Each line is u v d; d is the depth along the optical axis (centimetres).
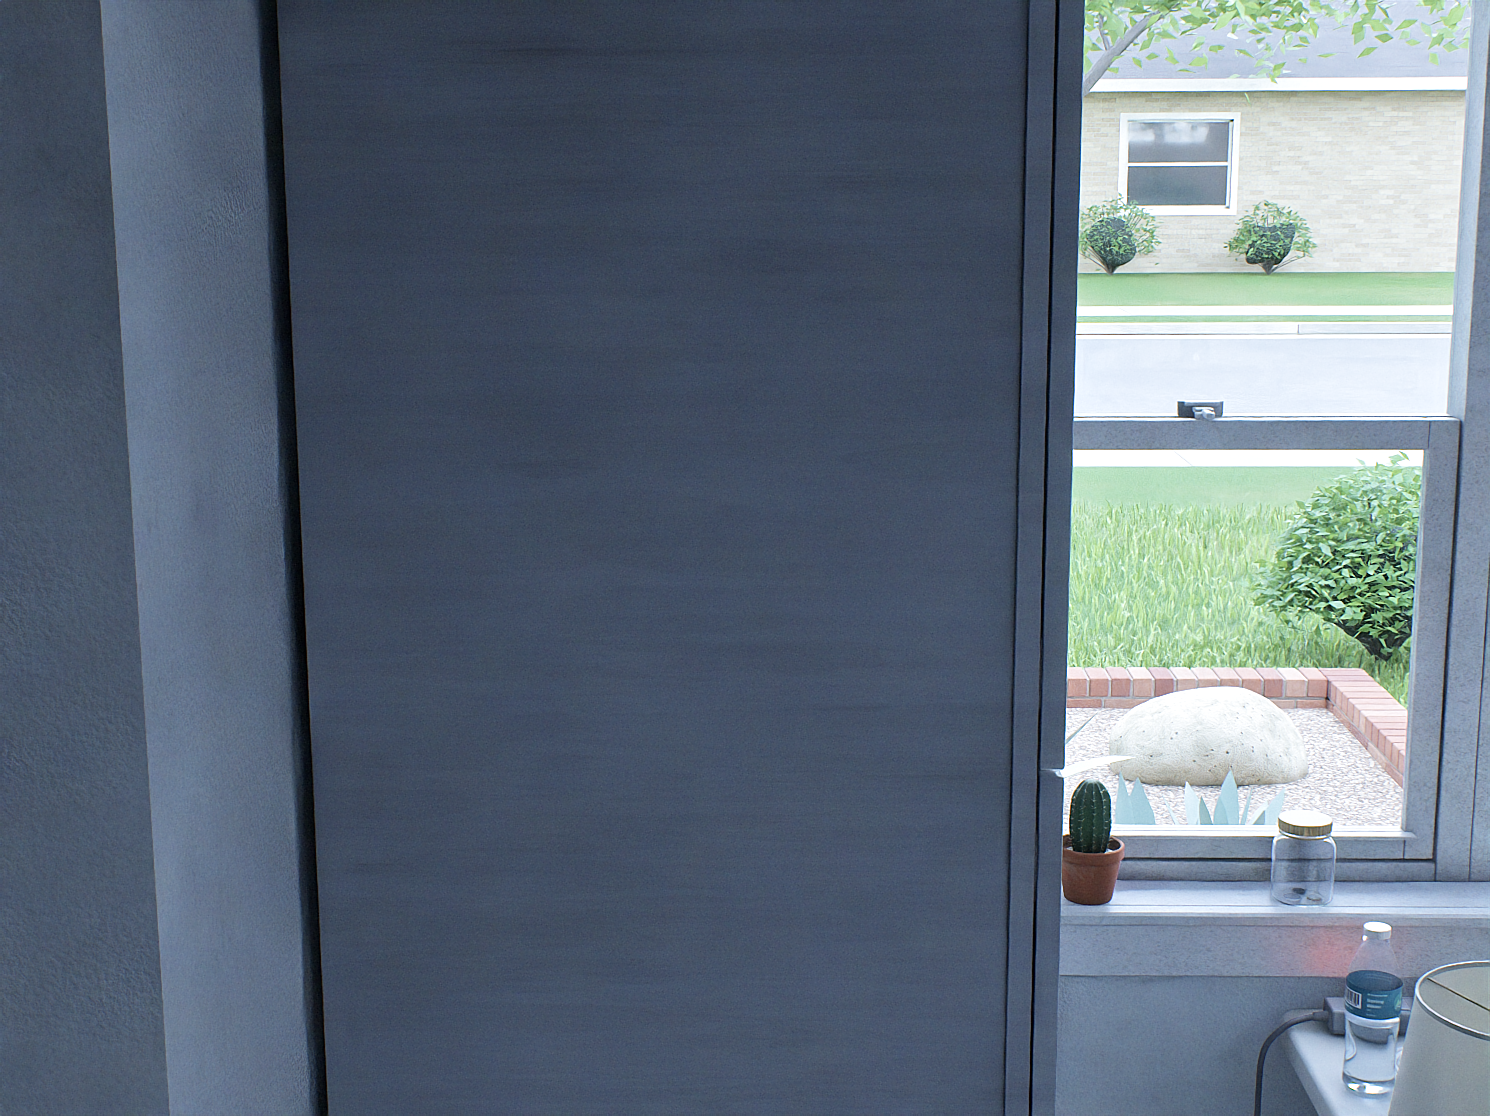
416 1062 167.1
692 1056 166.3
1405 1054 226.6
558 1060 166.7
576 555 158.6
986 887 162.8
